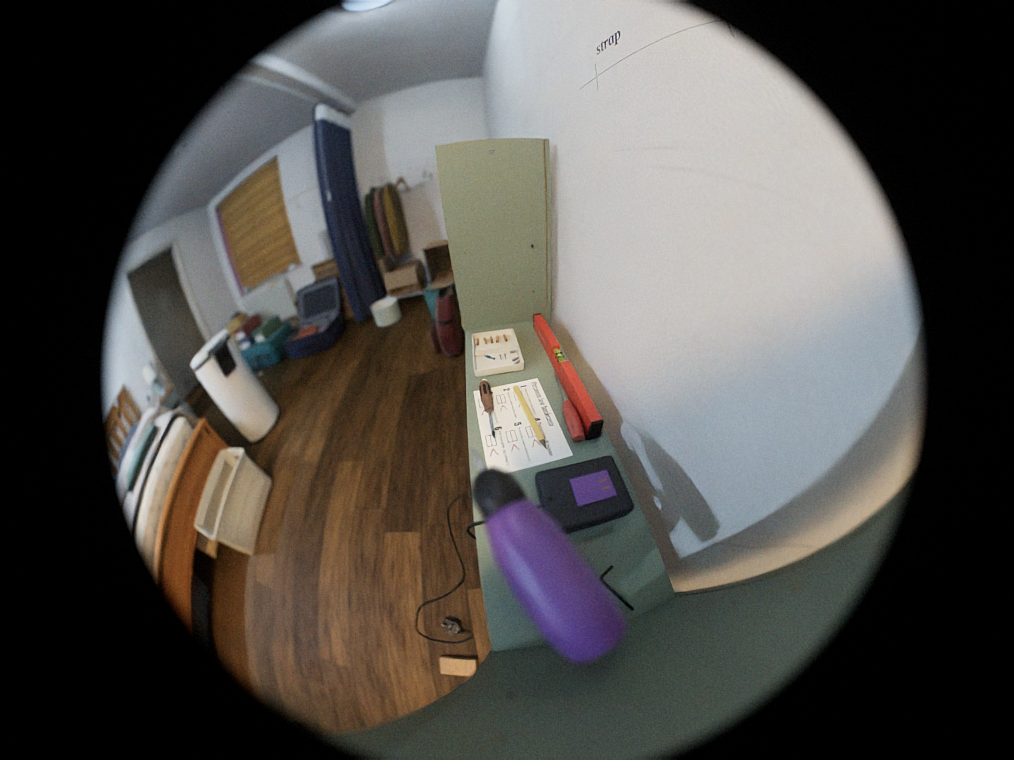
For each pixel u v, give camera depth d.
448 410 1.163
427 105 1.253
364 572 0.579
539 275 0.666
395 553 0.652
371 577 0.570
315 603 0.432
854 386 0.050
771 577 0.076
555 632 0.091
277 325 1.687
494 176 0.467
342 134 1.062
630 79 0.133
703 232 0.175
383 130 1.327
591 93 0.219
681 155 0.152
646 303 0.312
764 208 0.095
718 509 0.197
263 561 0.478
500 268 0.635
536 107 0.442
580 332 0.593
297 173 1.280
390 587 0.554
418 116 1.320
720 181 0.125
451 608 0.522
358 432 1.069
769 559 0.104
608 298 0.420
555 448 0.415
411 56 0.570
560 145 0.412
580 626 0.088
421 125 1.399
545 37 0.187
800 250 0.078
